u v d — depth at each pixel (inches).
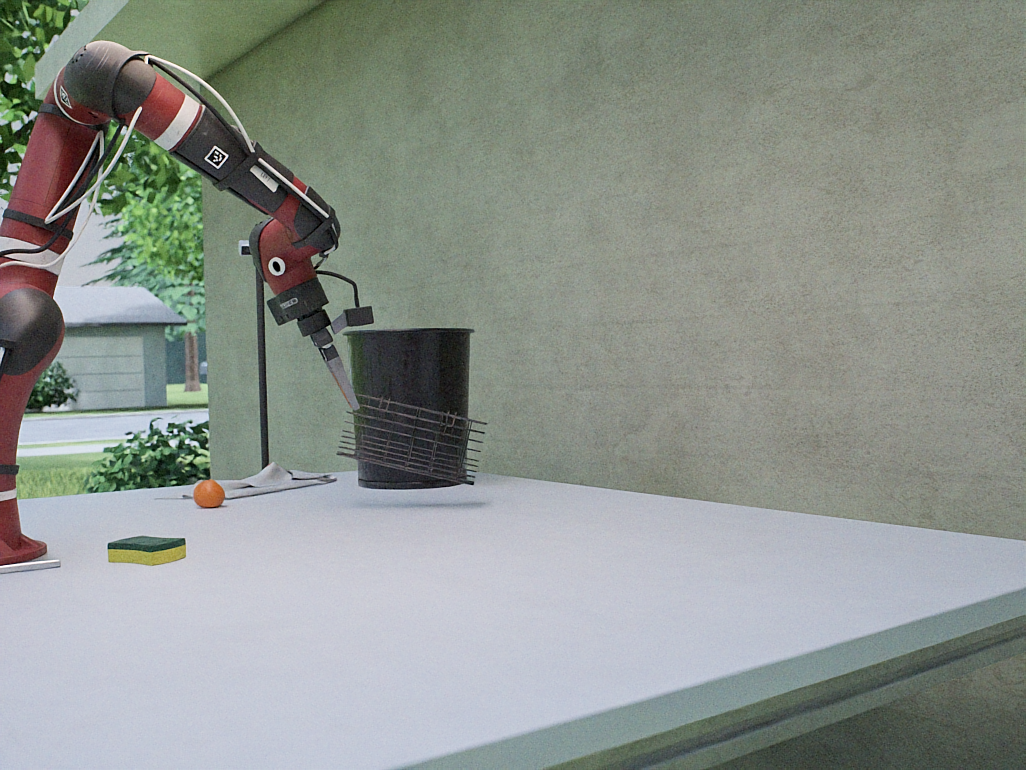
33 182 63.11
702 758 33.72
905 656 40.20
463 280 120.45
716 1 87.75
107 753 27.85
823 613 41.37
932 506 73.26
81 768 26.78
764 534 60.20
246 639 39.64
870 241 76.61
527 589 47.38
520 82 110.33
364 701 32.01
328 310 148.63
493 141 114.68
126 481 206.01
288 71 156.92
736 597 44.64
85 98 59.85
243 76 171.15
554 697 31.98
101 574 52.86
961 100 70.22
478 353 118.52
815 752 82.22
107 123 65.66
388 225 133.97
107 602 46.38
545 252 107.97
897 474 75.49
